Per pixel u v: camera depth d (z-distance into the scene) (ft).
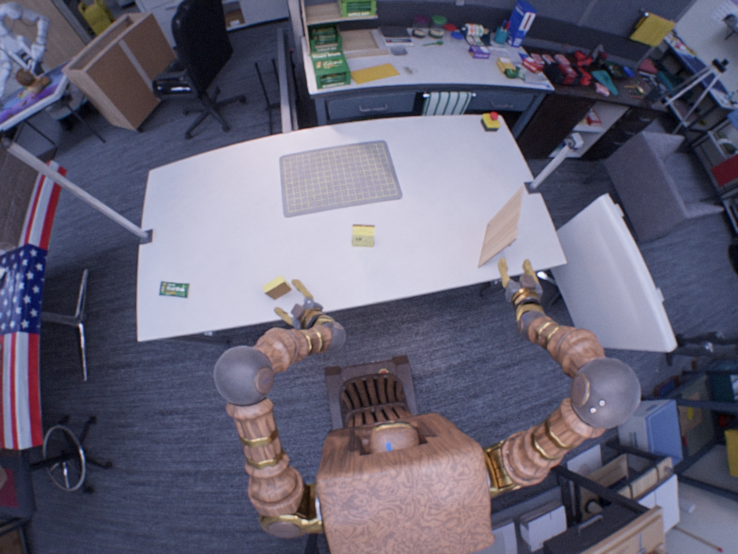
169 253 3.191
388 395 4.003
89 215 6.122
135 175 6.430
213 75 5.222
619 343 3.107
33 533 3.730
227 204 3.364
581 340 1.129
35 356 2.576
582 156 6.381
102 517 4.123
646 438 3.946
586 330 1.169
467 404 5.114
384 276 3.147
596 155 6.263
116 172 6.483
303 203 3.356
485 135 3.723
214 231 3.268
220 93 7.191
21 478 2.546
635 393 0.777
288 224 3.294
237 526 4.360
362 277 3.141
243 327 5.448
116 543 3.974
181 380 5.128
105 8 6.506
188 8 3.443
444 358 5.348
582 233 3.250
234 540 4.263
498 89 3.868
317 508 1.401
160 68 6.115
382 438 1.785
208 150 6.581
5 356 2.273
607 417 0.808
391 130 3.687
